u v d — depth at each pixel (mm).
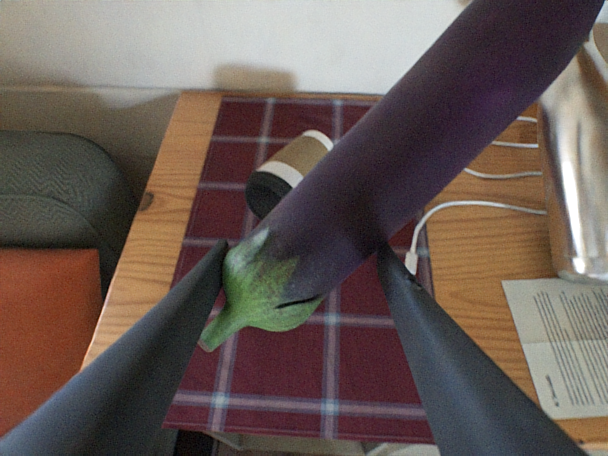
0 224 445
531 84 145
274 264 113
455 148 135
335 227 118
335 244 118
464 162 141
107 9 463
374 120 135
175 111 530
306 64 512
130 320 370
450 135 133
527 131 504
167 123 610
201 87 551
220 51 503
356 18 457
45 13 470
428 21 455
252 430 317
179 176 466
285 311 114
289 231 117
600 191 328
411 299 97
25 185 423
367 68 511
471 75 137
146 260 405
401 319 102
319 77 527
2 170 423
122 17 471
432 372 76
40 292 446
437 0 434
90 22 478
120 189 505
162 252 410
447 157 134
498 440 54
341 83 533
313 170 132
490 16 146
